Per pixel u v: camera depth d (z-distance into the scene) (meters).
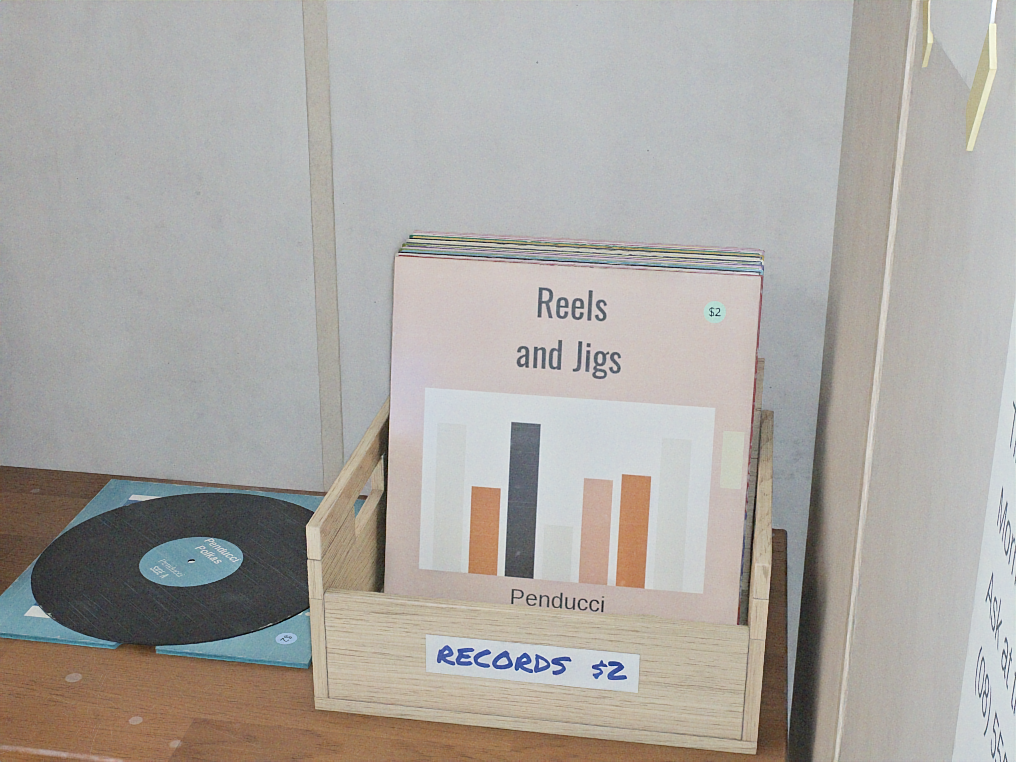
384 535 1.399
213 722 1.226
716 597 1.322
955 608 0.503
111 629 1.344
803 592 1.536
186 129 1.501
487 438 1.334
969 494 0.490
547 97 1.428
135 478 1.647
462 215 1.486
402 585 1.368
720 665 1.164
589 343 1.307
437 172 1.474
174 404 1.618
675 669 1.172
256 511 1.560
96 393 1.629
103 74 1.494
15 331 1.618
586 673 1.186
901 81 0.792
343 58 1.447
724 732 1.186
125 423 1.637
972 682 0.448
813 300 1.458
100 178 1.536
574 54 1.409
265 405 1.600
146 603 1.386
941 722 0.517
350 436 1.597
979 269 0.502
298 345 1.568
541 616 1.175
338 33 1.439
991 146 0.493
